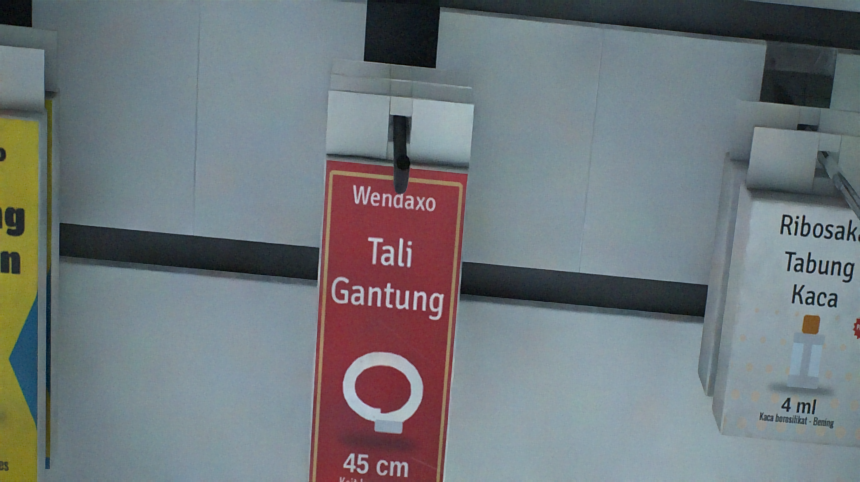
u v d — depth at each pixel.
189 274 0.691
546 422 0.713
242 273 0.697
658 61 0.668
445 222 0.613
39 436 0.648
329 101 0.603
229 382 0.705
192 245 0.703
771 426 0.642
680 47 0.667
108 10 0.658
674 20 0.679
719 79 0.671
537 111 0.673
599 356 0.705
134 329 0.697
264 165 0.677
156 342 0.699
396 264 0.617
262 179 0.679
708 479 0.723
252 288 0.693
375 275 0.619
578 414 0.713
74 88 0.666
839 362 0.635
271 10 0.659
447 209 0.612
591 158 0.680
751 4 0.678
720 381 0.647
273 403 0.708
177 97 0.668
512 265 0.692
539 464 0.719
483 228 0.687
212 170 0.678
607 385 0.709
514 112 0.673
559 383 0.708
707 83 0.671
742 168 0.647
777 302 0.627
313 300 0.695
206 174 0.678
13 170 0.615
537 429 0.714
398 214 0.612
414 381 0.631
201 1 0.657
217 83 0.667
